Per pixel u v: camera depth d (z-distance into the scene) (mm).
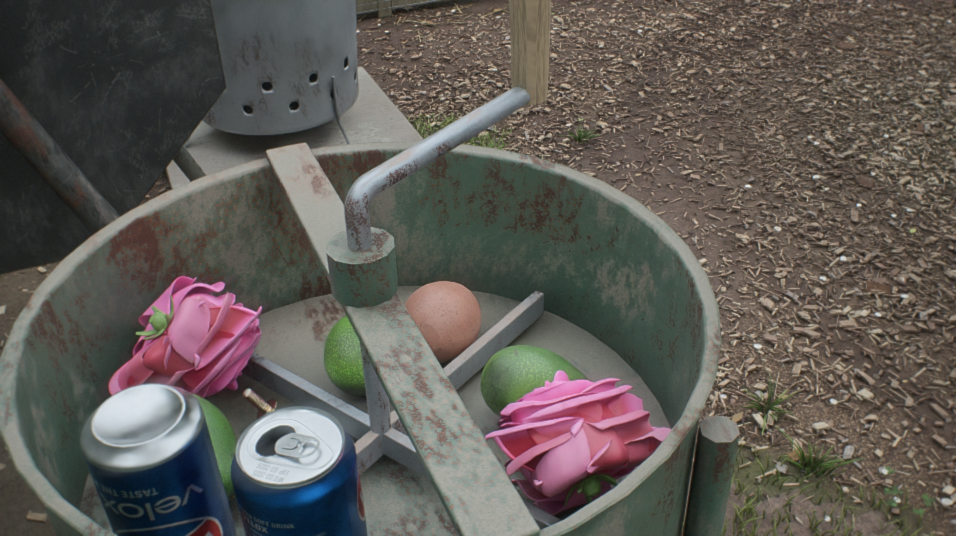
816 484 1402
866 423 1508
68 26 905
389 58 2850
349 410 629
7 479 1433
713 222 2020
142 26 932
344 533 480
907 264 1871
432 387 478
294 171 674
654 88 2619
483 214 739
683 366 601
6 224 980
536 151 2323
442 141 559
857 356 1642
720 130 2373
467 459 436
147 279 667
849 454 1440
